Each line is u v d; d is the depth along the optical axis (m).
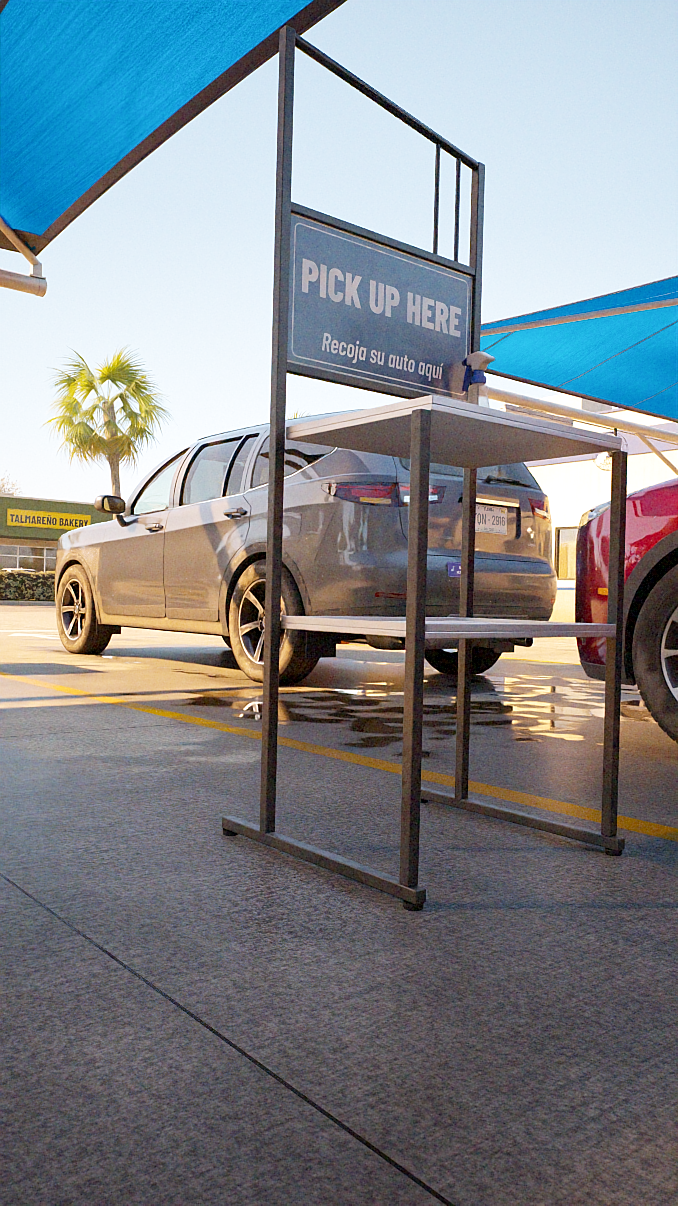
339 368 1.981
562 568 20.362
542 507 5.675
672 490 3.289
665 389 10.718
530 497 5.530
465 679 2.243
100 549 7.245
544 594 5.550
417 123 2.101
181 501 6.424
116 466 34.528
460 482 5.134
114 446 34.469
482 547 5.221
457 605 5.066
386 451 2.003
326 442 1.907
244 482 5.788
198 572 6.059
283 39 1.867
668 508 3.282
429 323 2.149
